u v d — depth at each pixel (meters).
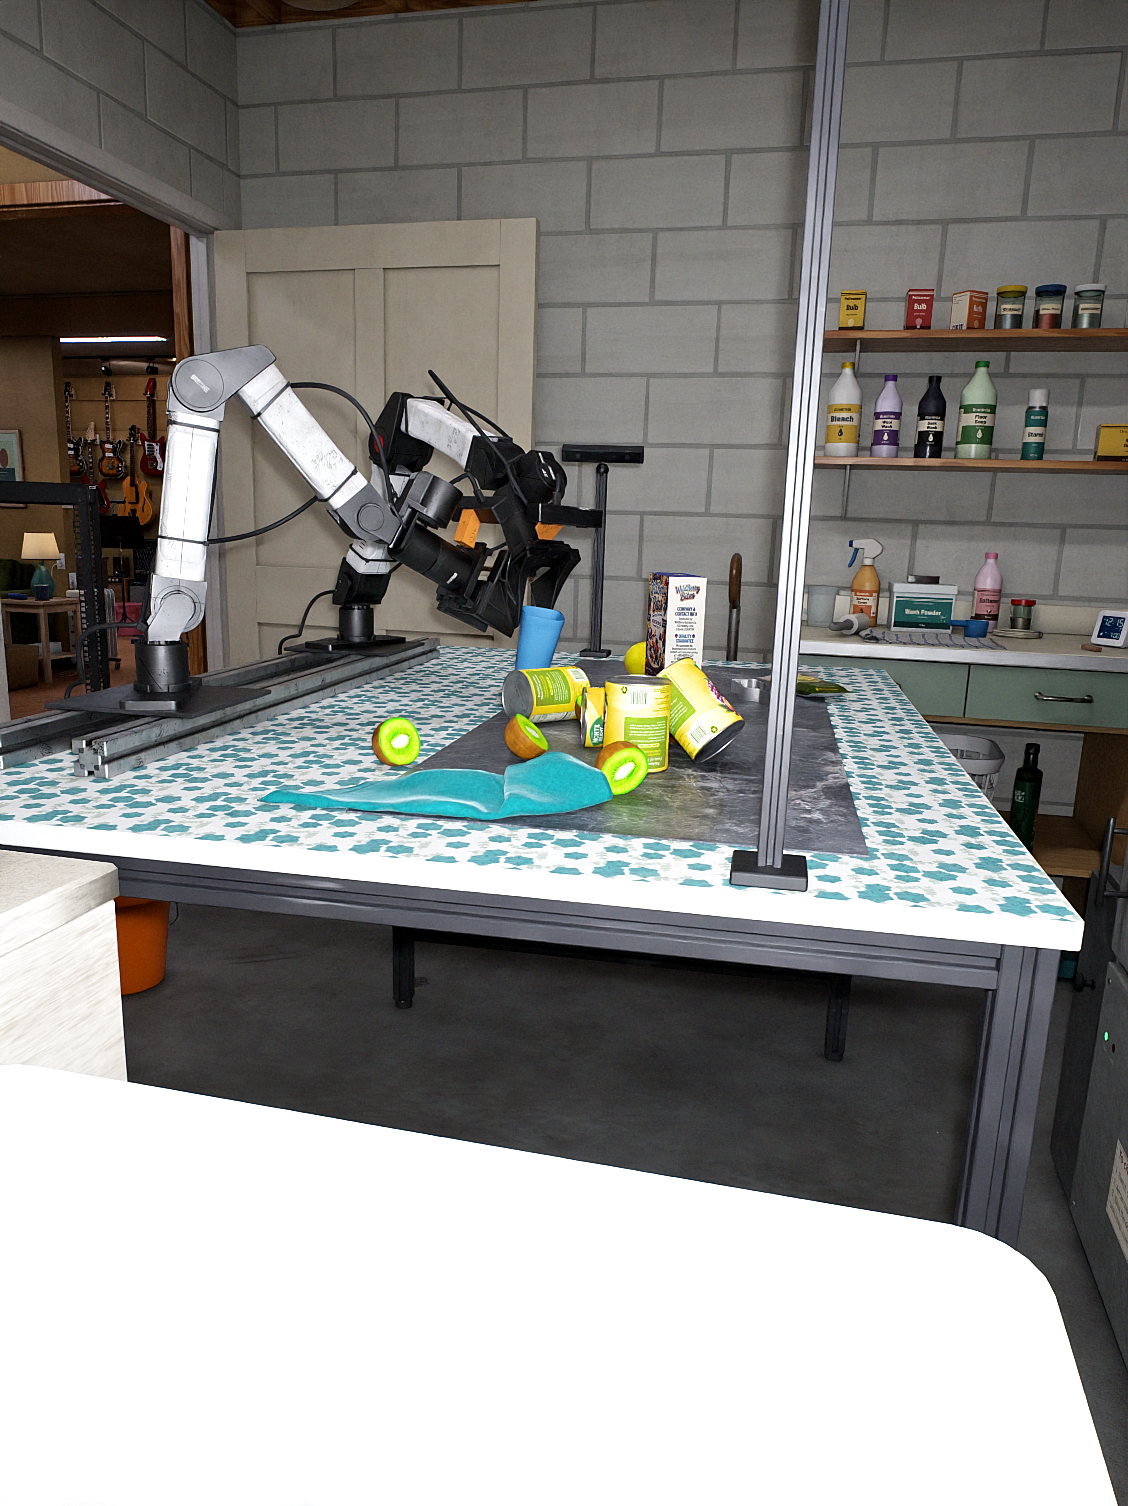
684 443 3.101
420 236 2.988
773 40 2.824
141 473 11.361
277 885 0.897
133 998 2.527
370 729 1.383
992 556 2.866
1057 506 2.896
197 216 3.036
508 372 3.008
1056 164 2.726
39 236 5.636
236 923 3.016
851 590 2.975
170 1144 0.536
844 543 3.051
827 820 1.003
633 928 0.849
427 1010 2.515
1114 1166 1.527
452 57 3.031
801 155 2.867
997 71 2.714
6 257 6.123
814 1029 2.479
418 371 3.084
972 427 2.741
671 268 3.008
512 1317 0.503
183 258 3.339
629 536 3.197
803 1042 2.414
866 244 2.873
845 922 0.793
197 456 1.249
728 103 2.882
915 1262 0.451
